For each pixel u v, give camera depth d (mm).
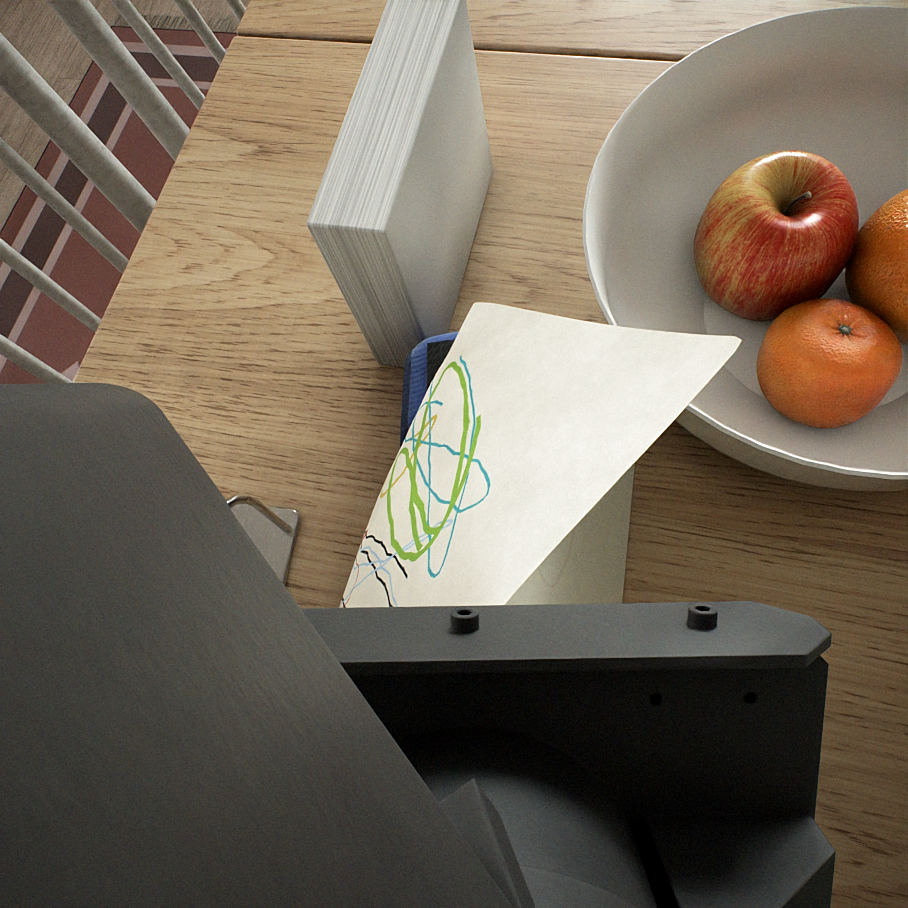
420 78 357
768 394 376
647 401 203
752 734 124
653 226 424
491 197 481
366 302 385
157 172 1568
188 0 771
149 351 477
